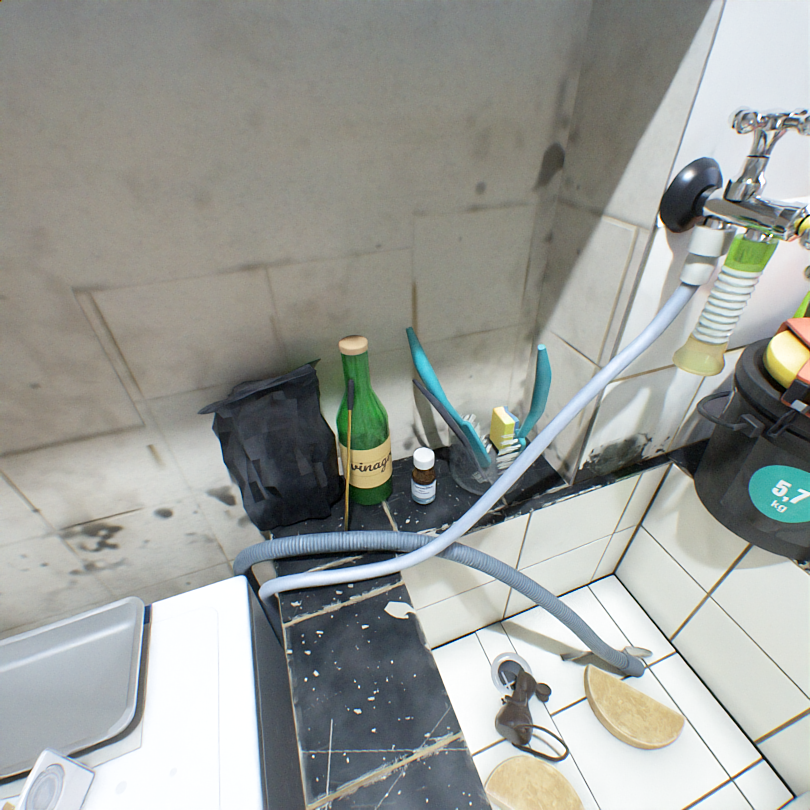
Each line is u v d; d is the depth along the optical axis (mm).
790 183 401
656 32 330
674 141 337
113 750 388
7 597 525
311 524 540
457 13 347
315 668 407
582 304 479
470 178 429
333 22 323
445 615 649
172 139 329
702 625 638
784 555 489
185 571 611
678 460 619
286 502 507
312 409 457
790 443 421
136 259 366
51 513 479
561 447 584
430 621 642
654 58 337
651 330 399
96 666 442
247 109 334
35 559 507
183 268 383
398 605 455
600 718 616
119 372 416
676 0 310
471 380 593
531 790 543
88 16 277
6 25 263
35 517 475
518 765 564
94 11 276
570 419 428
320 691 392
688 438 625
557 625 735
